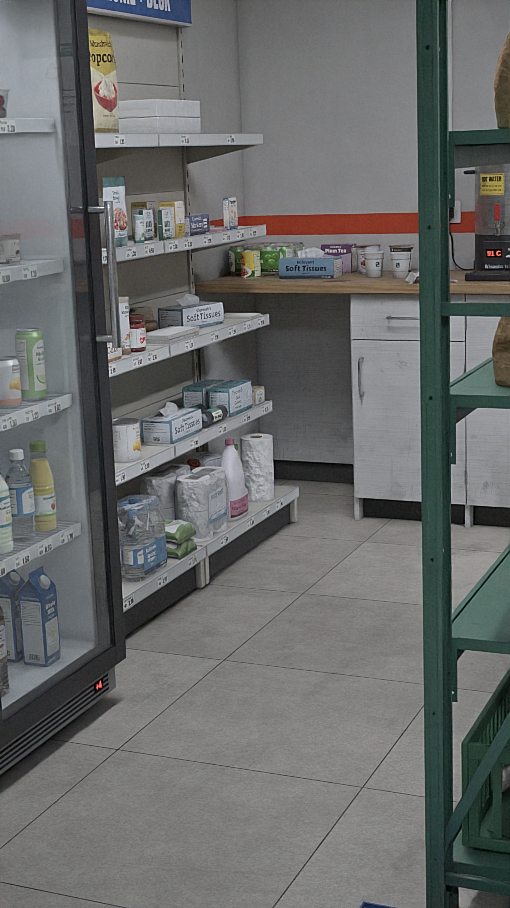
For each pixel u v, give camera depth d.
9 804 2.915
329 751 3.113
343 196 5.373
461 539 4.758
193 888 2.552
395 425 4.902
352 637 3.839
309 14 5.272
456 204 5.193
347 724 3.256
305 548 4.722
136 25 4.525
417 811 2.815
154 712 3.371
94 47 3.774
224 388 4.696
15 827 2.813
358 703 3.378
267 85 5.400
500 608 2.336
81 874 2.617
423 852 2.650
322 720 3.285
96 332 3.207
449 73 5.092
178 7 4.688
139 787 2.971
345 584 4.312
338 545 4.743
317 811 2.832
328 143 5.351
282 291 4.932
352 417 4.982
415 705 3.352
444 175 2.051
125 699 3.459
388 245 5.343
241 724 3.280
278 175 5.461
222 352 5.318
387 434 4.921
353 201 5.361
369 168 5.307
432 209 2.011
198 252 5.171
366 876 2.570
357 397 4.937
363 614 4.026
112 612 3.356
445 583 2.189
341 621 3.973
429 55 1.965
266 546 4.765
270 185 5.484
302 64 5.325
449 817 2.276
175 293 4.892
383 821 2.779
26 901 2.529
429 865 2.244
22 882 2.596
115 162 4.442
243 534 4.634
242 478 4.589
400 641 3.793
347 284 4.830
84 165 3.125
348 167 5.340
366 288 4.803
